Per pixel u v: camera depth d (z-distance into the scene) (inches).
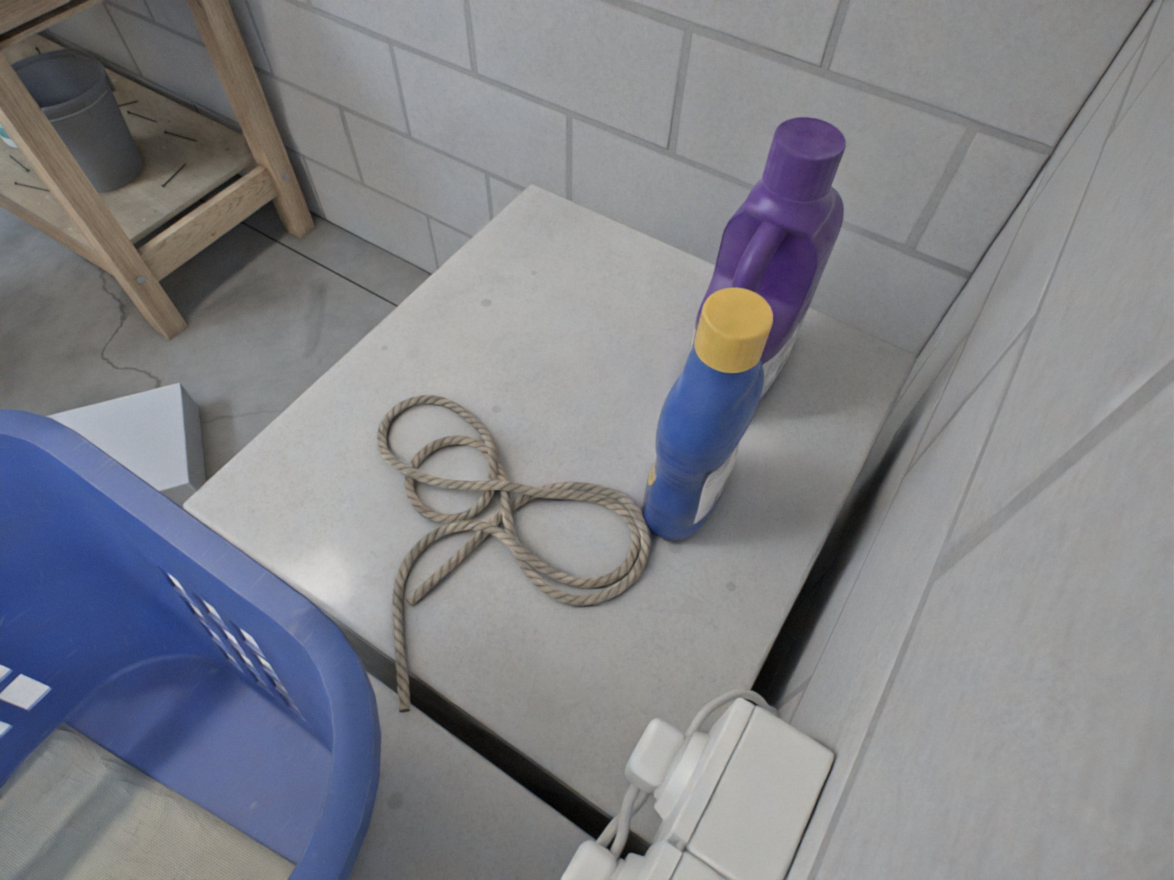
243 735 22.57
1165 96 17.41
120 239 64.67
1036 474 11.59
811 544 26.74
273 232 83.64
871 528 26.69
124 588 20.93
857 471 28.56
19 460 16.81
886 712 12.49
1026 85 35.40
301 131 74.17
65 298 77.35
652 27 44.19
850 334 32.45
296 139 75.78
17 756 21.80
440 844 21.20
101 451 15.96
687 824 13.14
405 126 64.29
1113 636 6.80
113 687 23.27
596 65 48.42
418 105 61.30
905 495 23.17
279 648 15.64
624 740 22.88
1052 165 33.94
